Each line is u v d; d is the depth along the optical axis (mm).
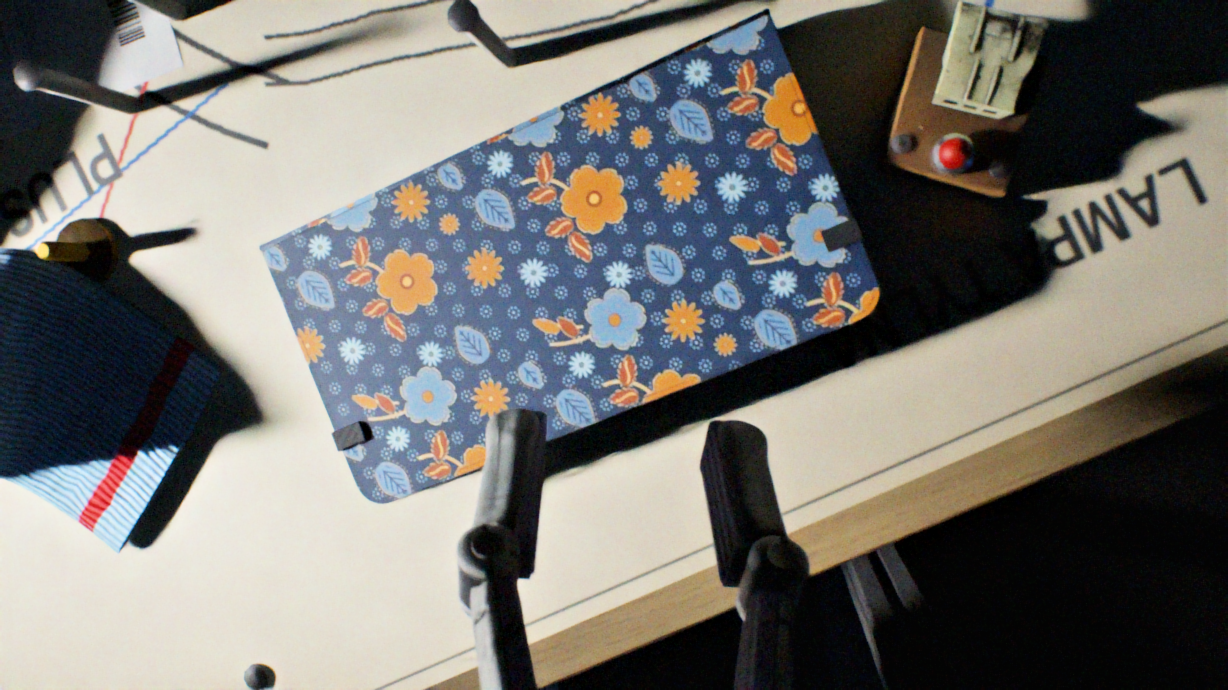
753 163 221
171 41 263
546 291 233
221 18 261
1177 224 222
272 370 267
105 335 271
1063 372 229
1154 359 226
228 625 276
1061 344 229
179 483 275
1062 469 232
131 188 270
